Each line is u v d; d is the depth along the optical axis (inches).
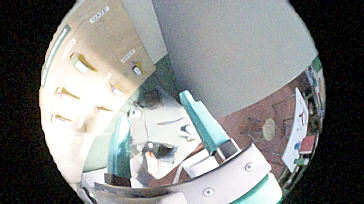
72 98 4.73
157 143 16.24
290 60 2.39
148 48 12.56
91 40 4.28
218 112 22.01
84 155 9.26
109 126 15.21
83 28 2.41
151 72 16.00
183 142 15.93
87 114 8.27
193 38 8.96
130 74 12.33
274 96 47.39
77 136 7.17
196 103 3.13
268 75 5.21
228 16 4.13
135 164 39.12
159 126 17.44
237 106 13.15
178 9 6.16
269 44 3.34
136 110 19.13
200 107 2.94
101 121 11.67
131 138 16.52
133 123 18.11
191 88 23.24
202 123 2.44
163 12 7.51
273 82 5.10
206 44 8.46
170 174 39.42
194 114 2.80
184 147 15.57
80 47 3.49
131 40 8.66
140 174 33.67
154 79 19.31
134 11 6.16
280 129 37.43
